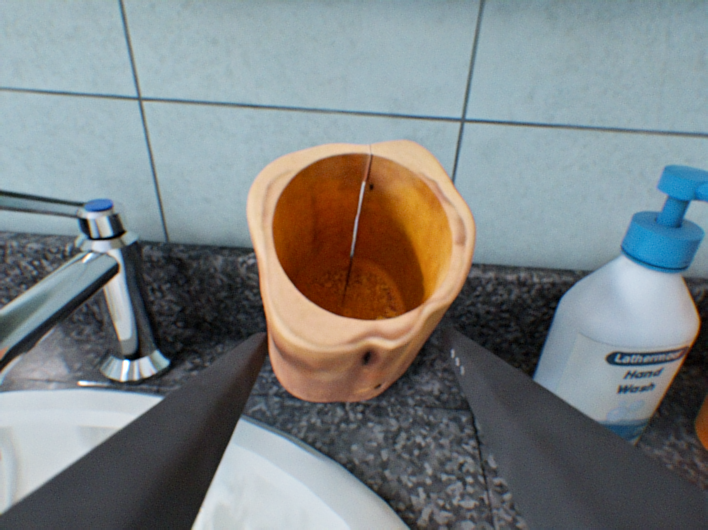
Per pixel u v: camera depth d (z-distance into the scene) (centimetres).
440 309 14.6
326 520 23.3
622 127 28.4
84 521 6.6
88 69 27.9
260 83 27.9
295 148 29.9
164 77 27.9
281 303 13.7
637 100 27.5
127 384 30.9
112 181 31.6
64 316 22.8
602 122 28.3
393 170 16.8
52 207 26.4
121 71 27.9
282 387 31.7
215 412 10.3
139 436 9.1
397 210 18.7
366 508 23.6
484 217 31.9
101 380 31.4
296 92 28.1
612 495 7.0
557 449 8.3
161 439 8.9
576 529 6.7
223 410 10.8
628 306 22.8
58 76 28.2
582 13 25.3
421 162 16.3
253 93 28.2
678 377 34.6
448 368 34.1
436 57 26.7
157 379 31.7
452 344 14.9
